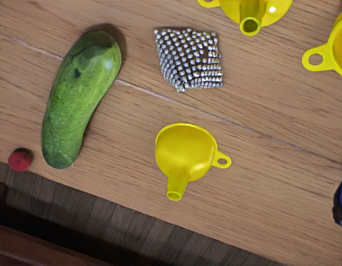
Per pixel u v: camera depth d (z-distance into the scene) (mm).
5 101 529
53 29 462
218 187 551
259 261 1835
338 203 500
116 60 431
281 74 448
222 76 461
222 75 460
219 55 442
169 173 488
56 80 455
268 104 471
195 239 1822
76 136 498
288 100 464
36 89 511
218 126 498
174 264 1940
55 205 1845
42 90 510
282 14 386
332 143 486
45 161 575
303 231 571
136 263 1980
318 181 520
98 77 431
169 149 491
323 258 594
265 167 521
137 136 526
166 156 493
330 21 409
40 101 520
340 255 585
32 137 555
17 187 1820
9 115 540
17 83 510
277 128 487
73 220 1882
